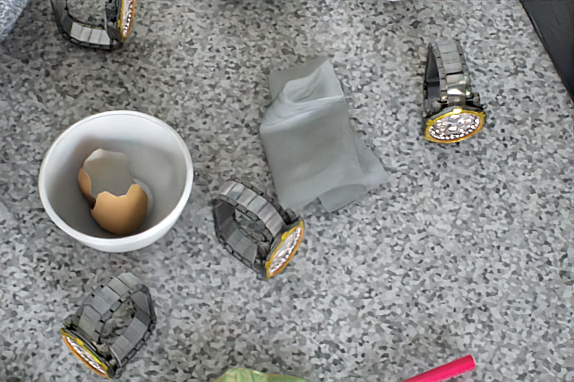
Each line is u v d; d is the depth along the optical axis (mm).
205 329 957
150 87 1055
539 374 937
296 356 946
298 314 961
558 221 993
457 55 959
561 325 954
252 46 1071
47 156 968
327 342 951
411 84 1052
